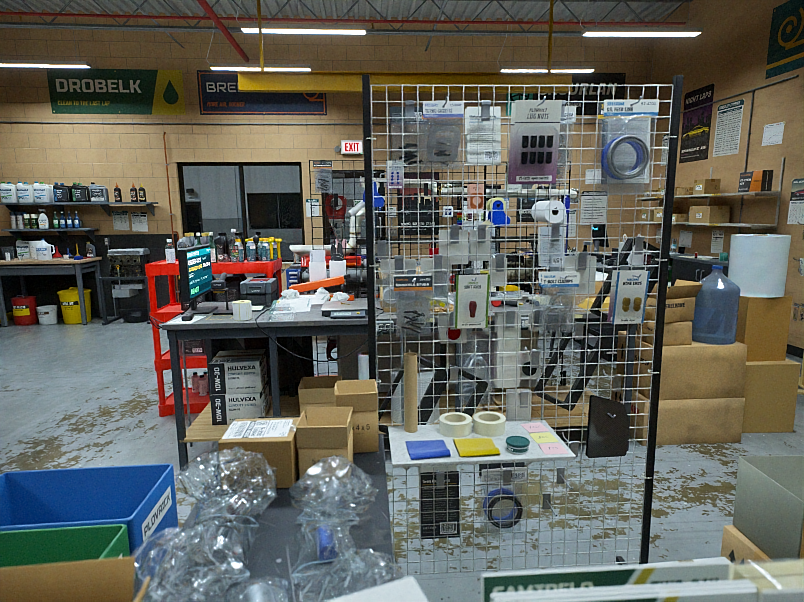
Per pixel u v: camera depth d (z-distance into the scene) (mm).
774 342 3577
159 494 1784
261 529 1091
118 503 1927
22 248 7505
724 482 2961
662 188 7200
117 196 7436
